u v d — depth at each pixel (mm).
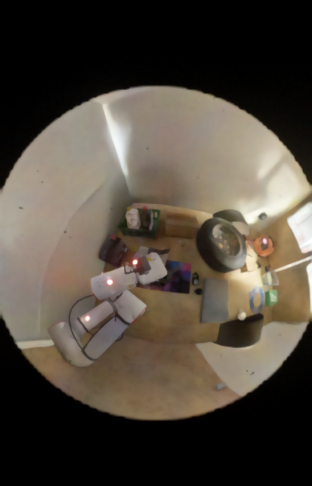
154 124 237
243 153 237
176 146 421
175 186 882
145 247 880
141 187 957
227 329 485
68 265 383
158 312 638
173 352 428
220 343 451
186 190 901
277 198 343
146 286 729
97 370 142
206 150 381
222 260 606
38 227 168
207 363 259
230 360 213
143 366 268
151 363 304
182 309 642
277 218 537
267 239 635
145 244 895
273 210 518
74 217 377
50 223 229
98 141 239
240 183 532
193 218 781
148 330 571
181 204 1121
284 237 450
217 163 459
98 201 546
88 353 134
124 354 346
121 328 230
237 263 583
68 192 274
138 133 317
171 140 372
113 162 505
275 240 628
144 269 209
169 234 893
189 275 760
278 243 570
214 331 524
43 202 157
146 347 478
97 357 144
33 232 147
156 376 196
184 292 700
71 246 397
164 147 447
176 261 816
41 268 201
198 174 659
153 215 979
